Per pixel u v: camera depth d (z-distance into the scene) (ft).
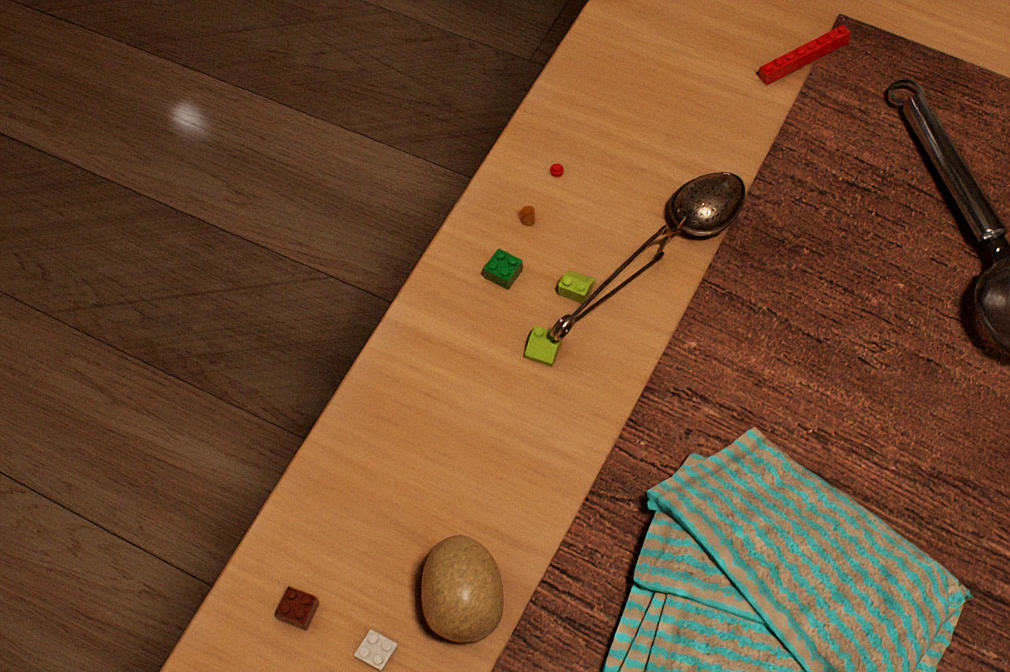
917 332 2.688
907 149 2.892
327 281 5.689
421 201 5.853
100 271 5.754
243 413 5.421
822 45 2.987
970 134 2.906
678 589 2.381
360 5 6.378
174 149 6.033
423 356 2.710
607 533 2.520
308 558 2.524
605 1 3.116
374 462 2.609
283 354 5.539
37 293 5.716
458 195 5.861
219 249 5.781
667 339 2.708
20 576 5.129
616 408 2.644
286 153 5.997
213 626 2.469
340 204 5.862
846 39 3.010
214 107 6.133
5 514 5.251
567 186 2.883
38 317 5.660
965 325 2.691
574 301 2.755
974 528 2.494
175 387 5.485
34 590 5.102
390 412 2.657
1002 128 2.911
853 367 2.658
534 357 2.687
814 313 2.716
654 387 2.654
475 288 2.777
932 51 3.014
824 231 2.803
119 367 5.536
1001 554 2.468
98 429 5.409
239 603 2.488
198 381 5.495
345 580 2.503
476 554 2.365
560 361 2.694
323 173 5.940
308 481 2.596
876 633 2.286
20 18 6.447
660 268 2.783
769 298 2.735
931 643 2.312
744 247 2.791
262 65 6.233
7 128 6.134
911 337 2.683
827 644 2.311
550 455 2.604
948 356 2.661
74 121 6.133
